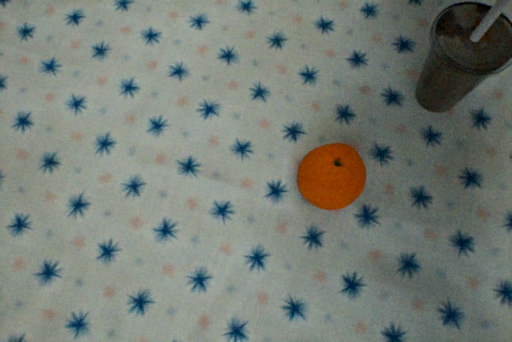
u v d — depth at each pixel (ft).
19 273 1.414
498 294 1.390
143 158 1.538
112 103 1.606
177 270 1.416
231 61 1.660
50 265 1.422
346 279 1.406
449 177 1.513
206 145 1.553
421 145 1.551
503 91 1.618
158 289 1.397
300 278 1.407
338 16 1.724
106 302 1.385
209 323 1.365
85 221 1.467
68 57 1.667
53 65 1.657
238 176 1.516
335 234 1.452
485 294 1.390
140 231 1.456
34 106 1.602
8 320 1.369
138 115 1.590
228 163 1.531
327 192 1.358
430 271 1.413
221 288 1.398
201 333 1.355
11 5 1.743
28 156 1.541
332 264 1.421
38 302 1.385
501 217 1.469
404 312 1.374
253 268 1.417
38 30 1.706
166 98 1.612
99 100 1.610
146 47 1.681
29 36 1.697
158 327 1.361
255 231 1.455
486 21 1.269
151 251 1.435
